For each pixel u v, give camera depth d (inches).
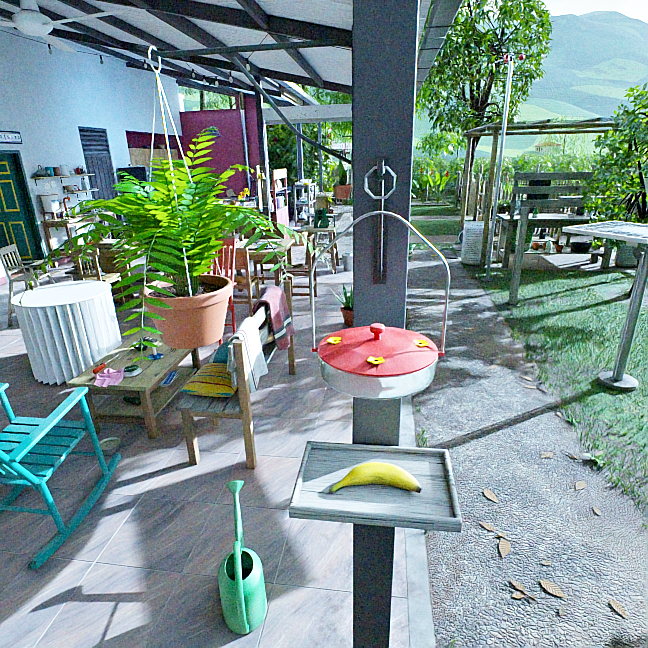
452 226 453.99
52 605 75.01
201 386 104.35
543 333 182.48
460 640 67.84
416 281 262.67
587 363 155.58
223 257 199.01
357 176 29.44
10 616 73.23
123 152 413.18
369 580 43.10
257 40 191.59
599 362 156.03
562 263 295.22
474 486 99.60
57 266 329.21
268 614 72.73
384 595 43.58
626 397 133.40
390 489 32.63
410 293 240.23
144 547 86.19
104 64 380.78
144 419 118.12
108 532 89.94
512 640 67.54
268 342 135.65
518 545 84.13
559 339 176.18
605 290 236.00
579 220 267.81
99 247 227.28
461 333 184.80
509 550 82.83
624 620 69.72
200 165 540.88
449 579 77.83
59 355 146.93
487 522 89.70
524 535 86.30
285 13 139.45
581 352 164.22
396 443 36.77
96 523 92.28
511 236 279.22
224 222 27.28
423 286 252.29
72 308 146.60
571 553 81.99
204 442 118.20
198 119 521.28
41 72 311.25
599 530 86.75
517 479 101.27
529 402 132.35
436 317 203.78
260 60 247.25
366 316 33.01
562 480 100.45
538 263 296.95
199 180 31.79
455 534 87.12
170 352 132.08
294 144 544.59
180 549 85.55
